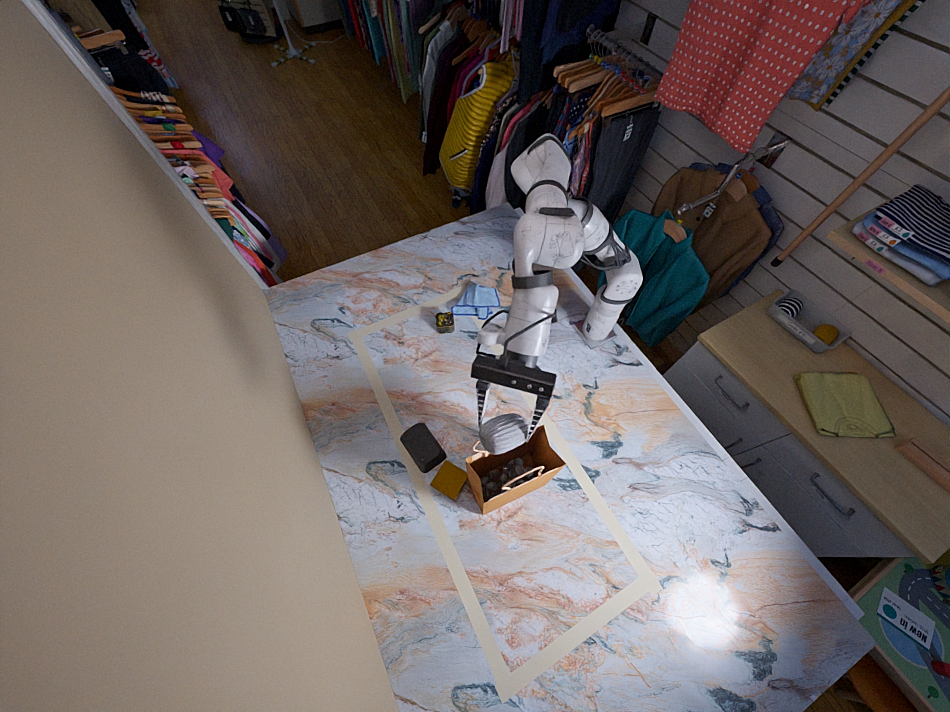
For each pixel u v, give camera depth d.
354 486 1.047
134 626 0.336
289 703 0.488
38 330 0.380
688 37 1.053
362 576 0.944
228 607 0.458
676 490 1.052
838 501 1.207
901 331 1.219
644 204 1.887
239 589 0.492
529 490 0.957
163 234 0.765
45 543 0.298
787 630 0.903
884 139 1.063
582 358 1.252
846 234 1.030
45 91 0.595
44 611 0.277
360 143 3.194
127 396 0.456
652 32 1.485
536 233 0.512
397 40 2.571
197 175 1.360
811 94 1.042
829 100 1.085
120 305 0.524
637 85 1.314
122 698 0.301
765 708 0.835
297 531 0.734
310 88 3.593
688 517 1.019
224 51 3.900
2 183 0.424
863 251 1.000
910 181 1.055
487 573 0.950
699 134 1.498
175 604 0.387
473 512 1.018
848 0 0.780
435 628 0.895
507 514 1.017
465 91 1.931
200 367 0.659
